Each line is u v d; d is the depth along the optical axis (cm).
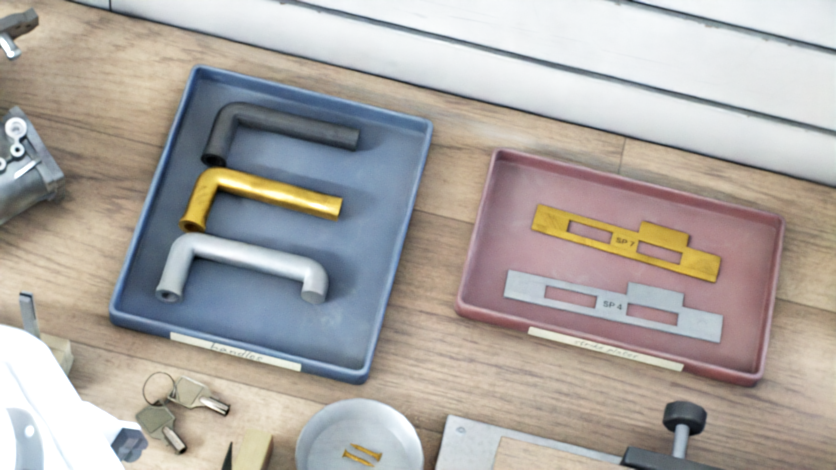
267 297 146.3
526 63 152.3
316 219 150.0
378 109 153.4
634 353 145.7
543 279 149.0
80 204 149.2
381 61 156.5
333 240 149.2
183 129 152.8
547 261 150.0
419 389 144.2
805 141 152.7
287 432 141.6
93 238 147.9
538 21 147.2
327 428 141.6
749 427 145.2
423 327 146.8
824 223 154.6
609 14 144.5
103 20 157.7
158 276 146.3
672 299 149.2
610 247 150.9
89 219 148.7
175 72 155.9
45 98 153.6
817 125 150.7
